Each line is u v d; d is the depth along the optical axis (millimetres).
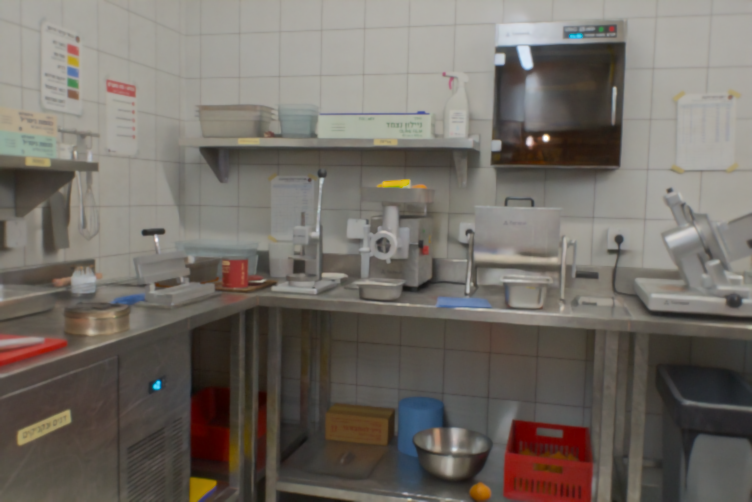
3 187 2266
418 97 3036
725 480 2217
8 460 1402
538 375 2989
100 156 2735
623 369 2820
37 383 1476
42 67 2402
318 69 3144
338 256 3152
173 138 3242
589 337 2923
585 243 2900
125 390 1776
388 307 2413
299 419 3293
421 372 3122
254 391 2608
